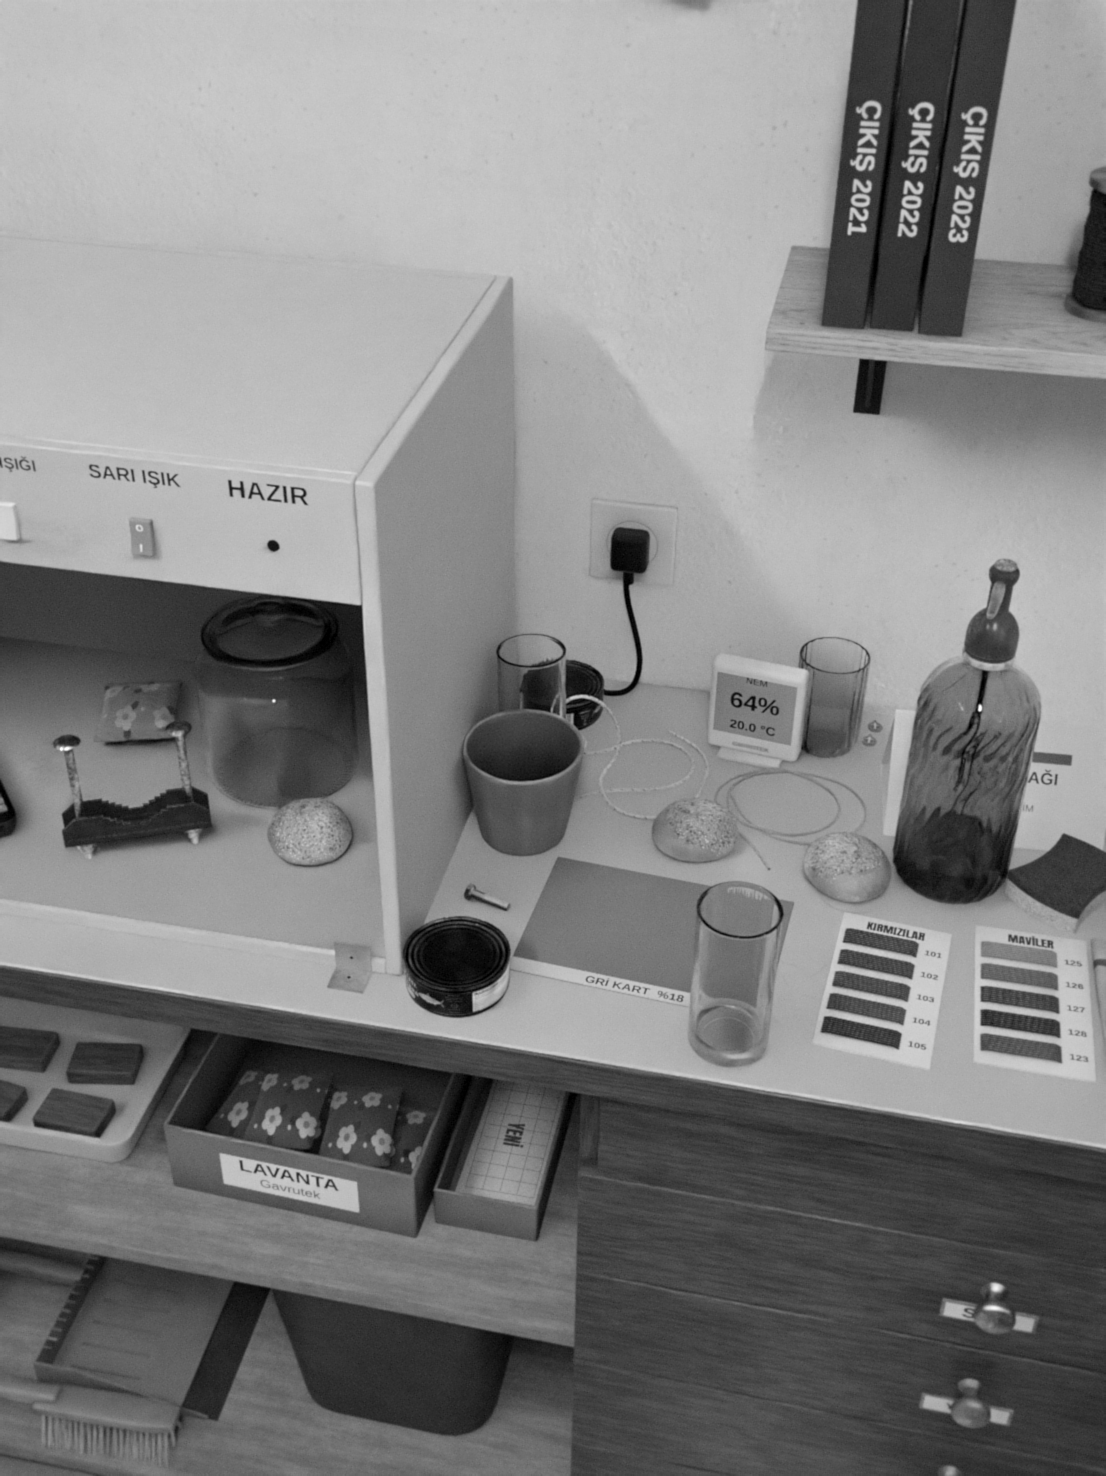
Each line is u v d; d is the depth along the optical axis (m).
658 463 1.562
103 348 1.270
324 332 1.301
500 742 1.490
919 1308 1.384
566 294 1.488
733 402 1.511
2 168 1.539
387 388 1.214
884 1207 1.325
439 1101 1.784
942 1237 1.330
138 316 1.324
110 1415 1.840
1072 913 1.376
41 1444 1.878
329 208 1.491
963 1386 1.423
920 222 1.209
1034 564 1.537
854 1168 1.308
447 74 1.403
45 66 1.476
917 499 1.526
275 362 1.251
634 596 1.649
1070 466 1.477
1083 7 1.274
